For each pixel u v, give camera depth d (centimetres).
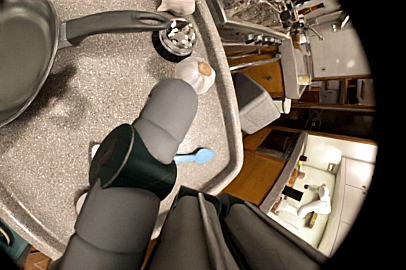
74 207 15.2
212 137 26.3
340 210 43.2
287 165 94.3
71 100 14.0
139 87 18.2
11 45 8.1
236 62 94.0
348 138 68.6
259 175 104.0
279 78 67.6
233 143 27.4
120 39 15.7
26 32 8.9
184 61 14.0
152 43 17.9
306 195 93.4
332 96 243.0
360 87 130.4
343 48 78.3
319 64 122.4
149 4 16.4
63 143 14.1
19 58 9.2
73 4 11.3
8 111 9.0
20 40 8.7
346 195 47.5
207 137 25.6
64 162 14.3
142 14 12.0
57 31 9.0
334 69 102.9
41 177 12.7
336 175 83.5
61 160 14.1
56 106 13.1
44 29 10.0
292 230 49.4
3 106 8.8
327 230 46.1
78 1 11.5
